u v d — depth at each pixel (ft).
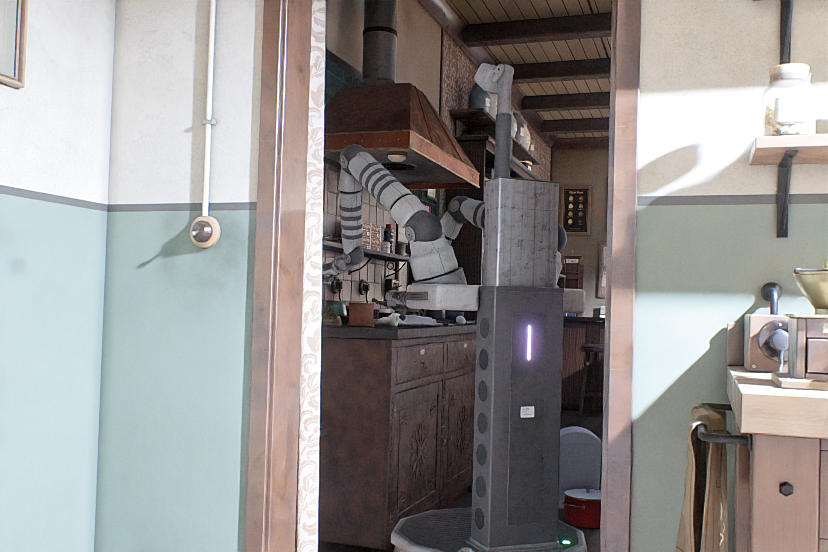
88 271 7.651
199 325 7.500
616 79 6.331
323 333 10.447
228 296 7.413
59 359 7.323
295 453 7.636
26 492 6.989
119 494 7.716
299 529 7.762
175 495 7.518
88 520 7.711
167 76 7.716
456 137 18.109
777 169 5.973
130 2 7.884
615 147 6.315
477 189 18.012
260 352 7.247
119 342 7.778
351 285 13.276
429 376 11.722
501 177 8.113
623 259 6.265
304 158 7.702
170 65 7.710
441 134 12.953
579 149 30.881
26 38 6.804
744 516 5.603
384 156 12.199
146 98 7.784
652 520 6.161
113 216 7.853
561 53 20.623
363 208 13.690
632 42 6.302
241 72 7.458
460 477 13.324
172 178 7.657
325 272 10.215
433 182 14.652
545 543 8.162
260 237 7.289
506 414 8.035
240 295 7.373
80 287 7.556
